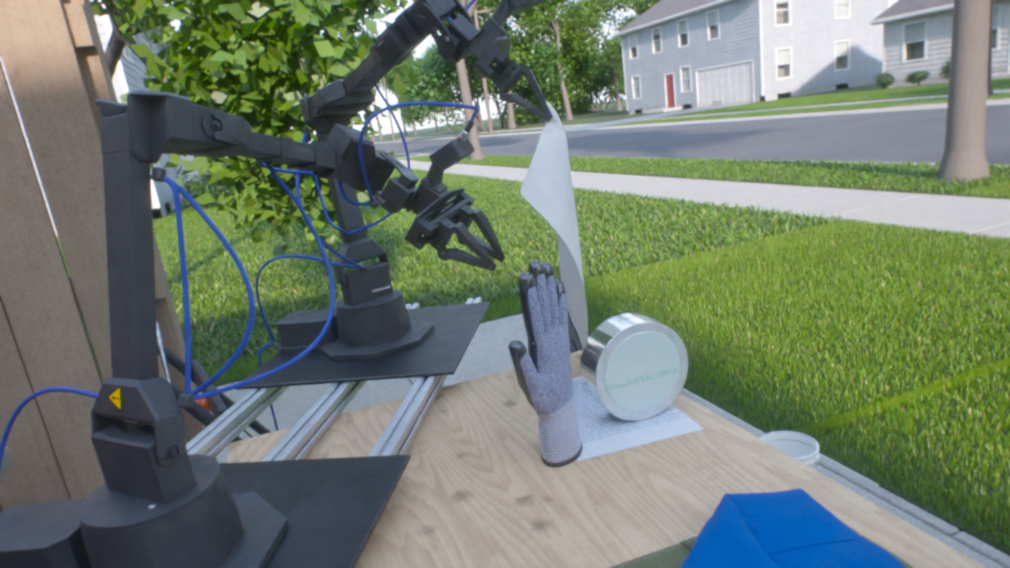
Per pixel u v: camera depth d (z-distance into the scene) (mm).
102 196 1531
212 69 3106
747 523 619
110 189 596
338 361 1151
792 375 2828
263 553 620
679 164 11173
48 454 1606
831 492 662
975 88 6285
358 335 1179
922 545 573
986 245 4294
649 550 616
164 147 588
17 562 606
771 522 612
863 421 2426
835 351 3030
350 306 1181
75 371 1584
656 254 5388
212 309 5712
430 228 832
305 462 804
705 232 5808
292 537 654
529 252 6121
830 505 643
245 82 3311
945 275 3837
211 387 1186
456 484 776
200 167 3505
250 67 3553
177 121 589
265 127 3680
